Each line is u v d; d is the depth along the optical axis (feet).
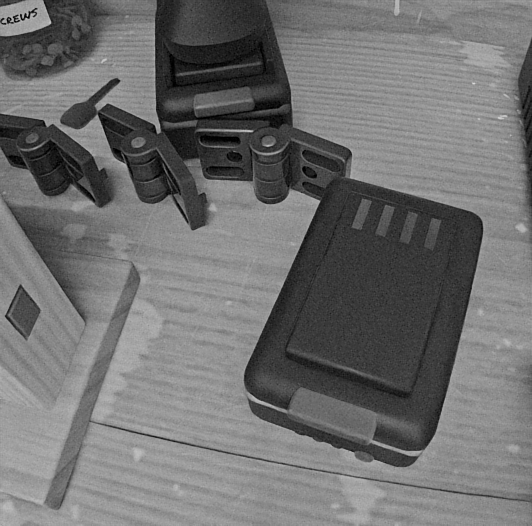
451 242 0.719
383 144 1.068
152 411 0.801
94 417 0.803
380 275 0.696
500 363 0.805
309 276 0.736
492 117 1.098
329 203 0.804
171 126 0.982
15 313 0.622
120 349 0.860
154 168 0.949
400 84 1.167
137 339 0.868
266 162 0.908
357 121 1.108
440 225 0.733
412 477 0.727
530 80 1.025
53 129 0.962
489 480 0.711
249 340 0.856
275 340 0.688
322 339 0.653
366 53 1.235
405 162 1.039
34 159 0.959
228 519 0.709
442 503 0.700
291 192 1.014
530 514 0.679
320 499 0.716
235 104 0.944
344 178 0.831
